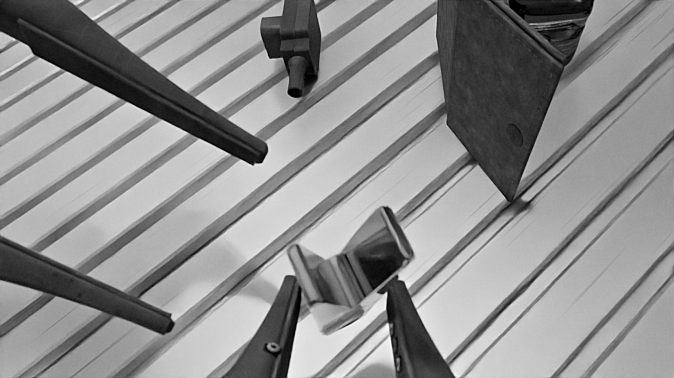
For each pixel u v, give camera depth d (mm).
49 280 98
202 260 259
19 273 96
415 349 89
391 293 115
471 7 197
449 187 272
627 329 209
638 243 227
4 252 96
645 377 197
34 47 119
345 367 229
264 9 375
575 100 276
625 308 223
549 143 264
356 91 307
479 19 196
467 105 242
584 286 220
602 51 308
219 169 298
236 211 277
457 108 255
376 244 92
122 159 307
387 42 332
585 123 267
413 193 260
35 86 365
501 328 227
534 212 243
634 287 217
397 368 93
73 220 291
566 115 272
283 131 298
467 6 200
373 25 338
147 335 241
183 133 311
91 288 100
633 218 234
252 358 84
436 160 269
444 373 81
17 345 249
